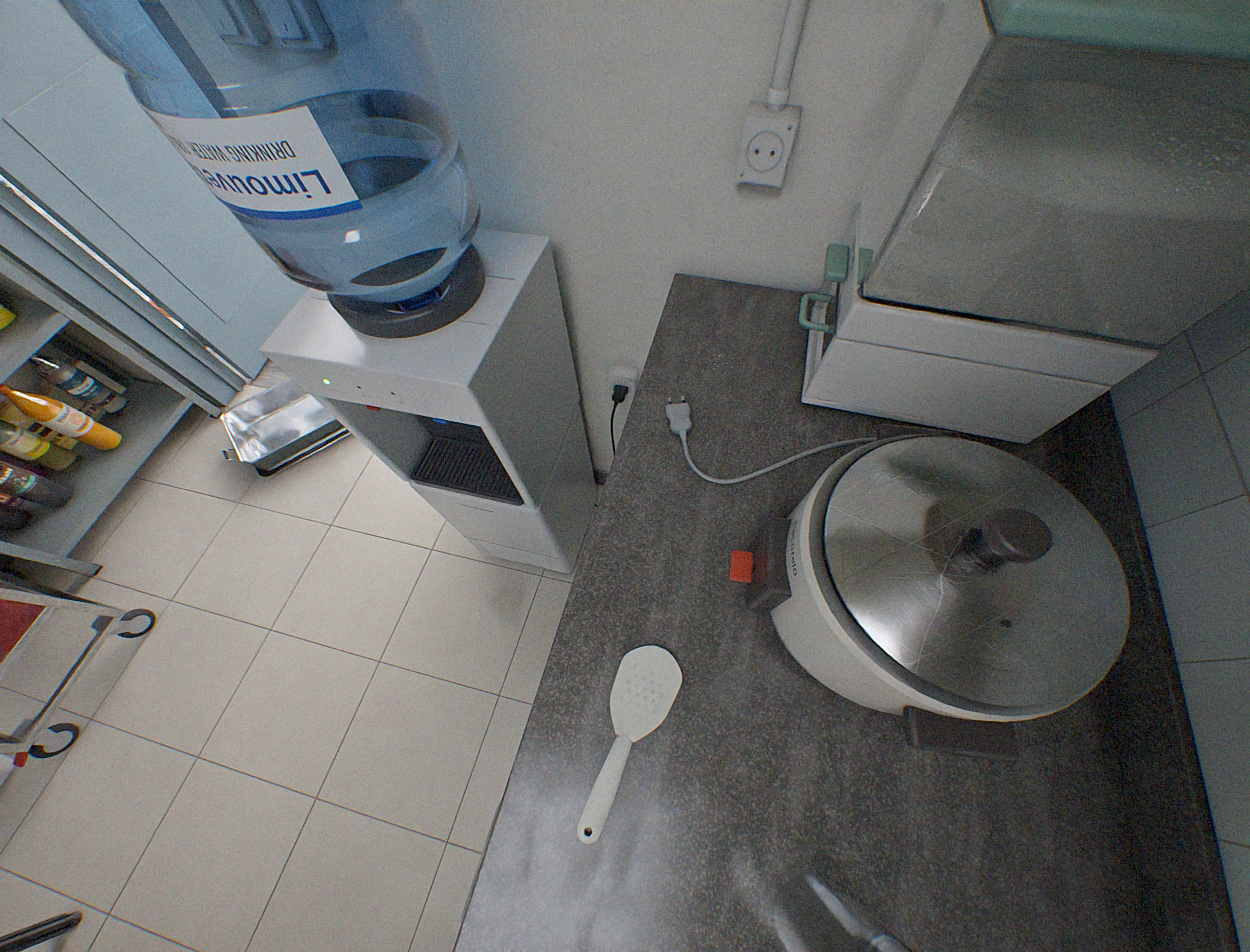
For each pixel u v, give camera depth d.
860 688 0.356
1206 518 0.396
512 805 0.409
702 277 0.716
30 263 1.156
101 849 1.124
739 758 0.422
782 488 0.547
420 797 1.171
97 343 1.504
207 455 1.661
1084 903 0.367
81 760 1.216
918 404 0.542
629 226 0.681
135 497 1.587
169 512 1.557
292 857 1.115
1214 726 0.355
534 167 0.630
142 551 1.493
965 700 0.298
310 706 1.273
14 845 1.128
